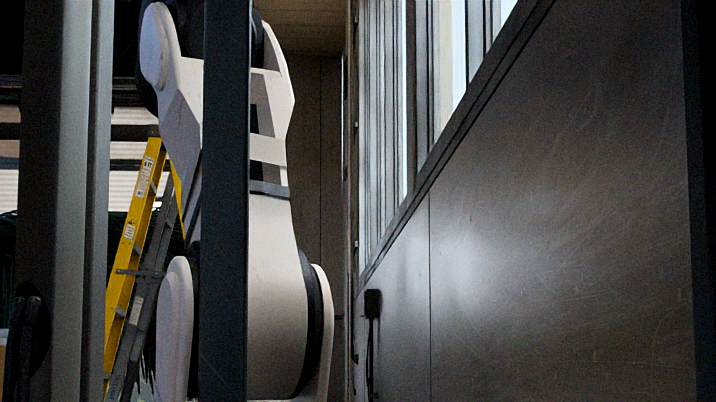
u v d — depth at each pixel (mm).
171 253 8260
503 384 2602
